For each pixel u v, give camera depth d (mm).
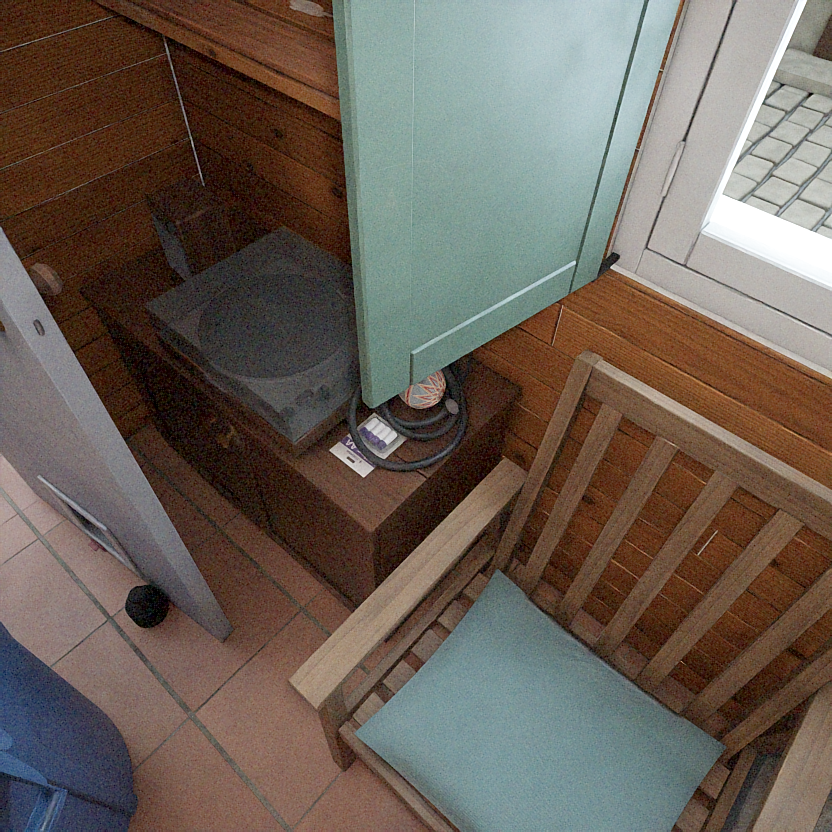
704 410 961
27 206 1321
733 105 703
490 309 755
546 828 955
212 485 1796
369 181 510
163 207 1250
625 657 1521
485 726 1039
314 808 1315
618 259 919
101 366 1677
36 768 904
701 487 1060
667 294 895
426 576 1014
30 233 1354
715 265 828
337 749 1193
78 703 1175
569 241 775
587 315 1007
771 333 831
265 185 1421
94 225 1454
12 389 964
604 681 1092
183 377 1227
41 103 1238
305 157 1260
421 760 1017
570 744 1024
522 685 1080
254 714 1425
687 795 1012
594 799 978
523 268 747
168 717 1418
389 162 510
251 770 1356
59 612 1561
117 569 1633
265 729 1406
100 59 1276
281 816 1306
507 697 1068
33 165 1287
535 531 1518
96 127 1341
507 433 1353
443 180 567
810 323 789
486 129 561
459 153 558
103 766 1178
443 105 512
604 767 1005
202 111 1416
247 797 1325
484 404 1193
